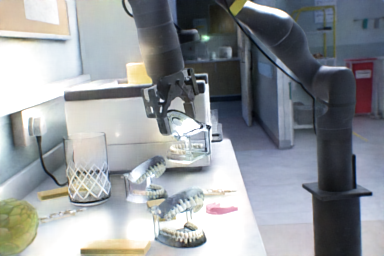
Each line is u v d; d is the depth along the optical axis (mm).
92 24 1900
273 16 1246
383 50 7717
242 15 1231
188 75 1057
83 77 1815
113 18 1895
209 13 10991
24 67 1306
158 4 940
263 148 5972
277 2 5588
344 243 1398
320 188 1425
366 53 7727
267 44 1278
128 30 1901
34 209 860
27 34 1285
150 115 984
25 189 1225
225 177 1276
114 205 1107
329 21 7648
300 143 6123
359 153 5424
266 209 3813
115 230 954
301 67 1349
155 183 1263
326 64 7762
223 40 11386
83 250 847
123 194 1186
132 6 953
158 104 1003
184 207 837
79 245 894
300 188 4293
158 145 1335
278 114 5787
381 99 7588
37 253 874
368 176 4536
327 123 1370
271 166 5097
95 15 1895
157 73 977
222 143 1712
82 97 1325
